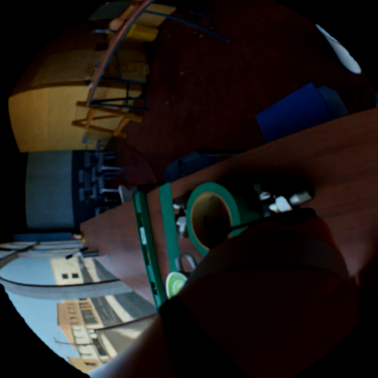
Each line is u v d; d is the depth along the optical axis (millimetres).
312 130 175
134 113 3463
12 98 1490
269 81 1262
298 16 677
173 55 2359
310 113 411
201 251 260
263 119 541
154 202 466
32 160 4042
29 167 3959
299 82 1050
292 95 445
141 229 501
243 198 224
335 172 157
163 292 453
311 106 404
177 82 2279
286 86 1150
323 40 668
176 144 2321
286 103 468
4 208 3142
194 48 1965
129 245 638
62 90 2338
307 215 93
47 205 4255
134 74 2970
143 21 2587
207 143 1895
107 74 2670
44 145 4030
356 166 134
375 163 111
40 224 4007
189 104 2095
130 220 609
